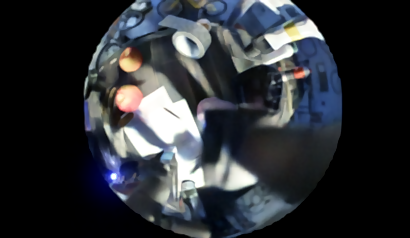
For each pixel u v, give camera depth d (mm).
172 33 208
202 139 78
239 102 275
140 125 190
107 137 128
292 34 89
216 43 266
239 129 72
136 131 184
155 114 208
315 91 1272
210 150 78
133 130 180
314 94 1333
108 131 120
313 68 1098
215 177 78
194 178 253
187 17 958
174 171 113
